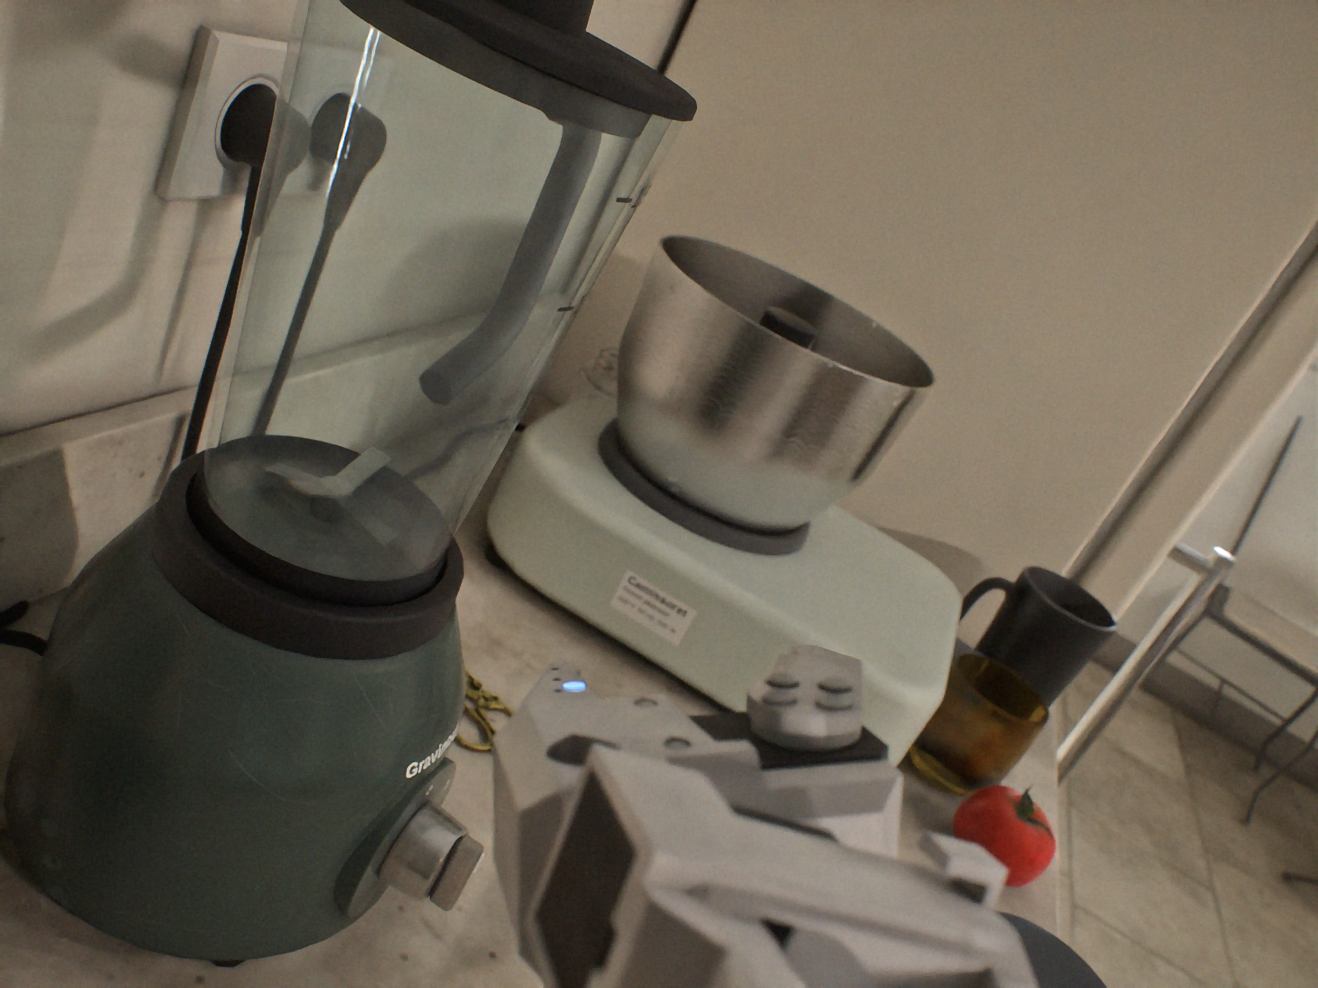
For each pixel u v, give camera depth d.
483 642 0.728
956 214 0.985
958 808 0.762
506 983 0.510
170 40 0.489
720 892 0.138
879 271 1.020
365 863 0.445
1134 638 3.762
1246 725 3.721
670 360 0.745
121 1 0.454
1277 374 0.938
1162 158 0.922
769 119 1.015
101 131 0.482
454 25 0.307
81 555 0.596
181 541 0.403
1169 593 3.684
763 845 0.152
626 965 0.133
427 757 0.454
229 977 0.453
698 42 1.017
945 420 1.038
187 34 0.496
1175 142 0.916
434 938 0.513
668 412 0.752
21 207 0.465
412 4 0.307
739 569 0.767
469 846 0.469
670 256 0.842
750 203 1.041
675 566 0.748
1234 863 3.000
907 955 0.145
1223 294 0.935
